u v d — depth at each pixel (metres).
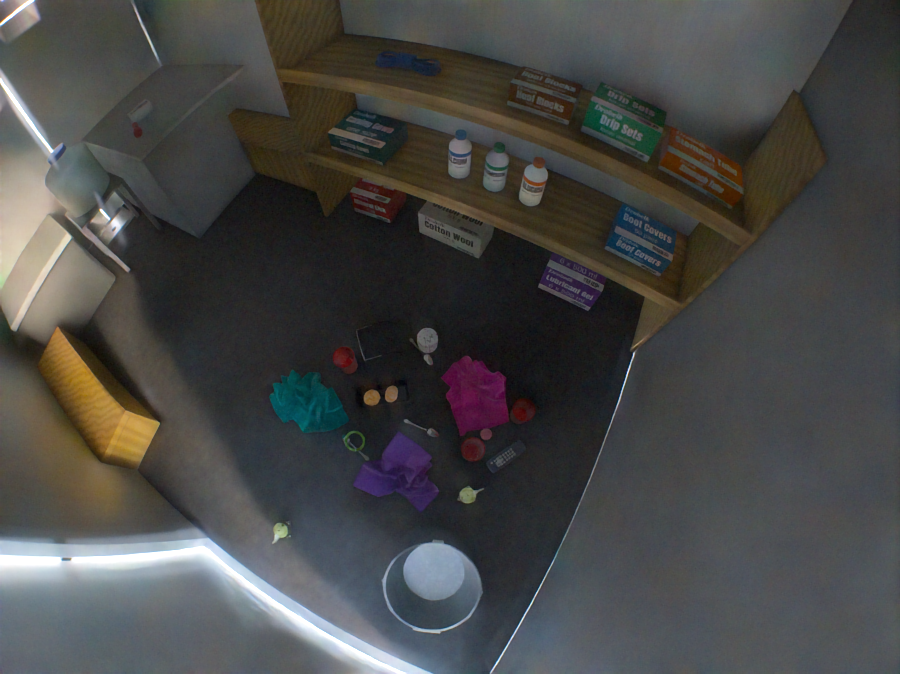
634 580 0.681
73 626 0.368
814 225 0.515
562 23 0.844
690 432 0.789
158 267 1.669
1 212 0.984
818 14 0.367
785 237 0.626
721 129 0.865
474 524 1.279
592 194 1.345
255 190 1.846
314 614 1.132
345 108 1.445
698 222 1.215
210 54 1.447
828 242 0.460
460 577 1.200
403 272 1.649
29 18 0.542
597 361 1.512
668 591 0.547
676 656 0.407
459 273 1.651
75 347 1.276
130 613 0.565
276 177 1.859
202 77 1.370
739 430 0.596
